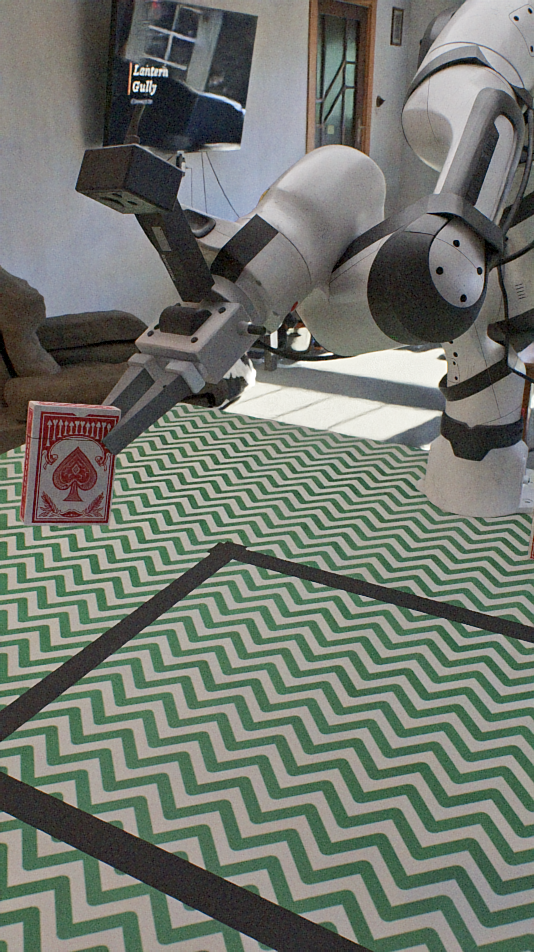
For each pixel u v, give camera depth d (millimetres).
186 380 673
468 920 663
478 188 728
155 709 891
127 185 609
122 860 713
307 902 677
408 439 4056
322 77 6085
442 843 731
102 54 4154
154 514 1317
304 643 1001
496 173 749
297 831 742
